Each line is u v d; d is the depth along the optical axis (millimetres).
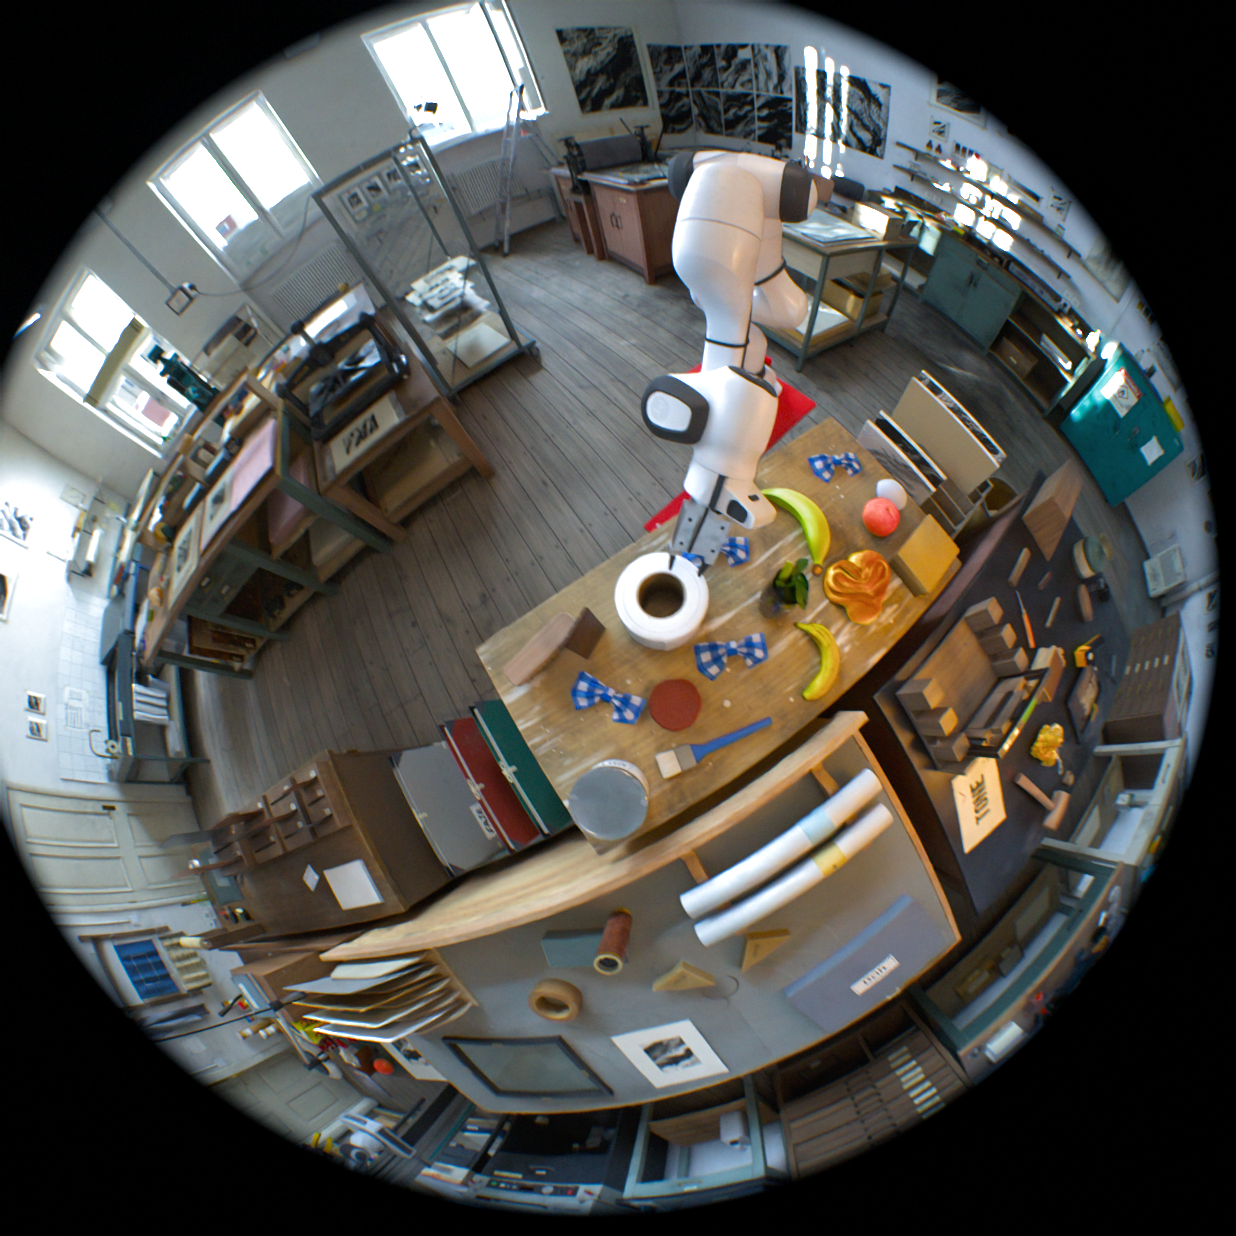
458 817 1039
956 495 888
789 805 565
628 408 1983
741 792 597
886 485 637
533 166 2409
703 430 429
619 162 1743
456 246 2906
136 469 2195
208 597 1361
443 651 1779
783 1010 396
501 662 752
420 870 929
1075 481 414
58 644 970
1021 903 545
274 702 1938
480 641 1754
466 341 2289
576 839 1015
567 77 1264
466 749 997
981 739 415
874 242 1031
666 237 1972
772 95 1092
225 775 1884
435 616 1843
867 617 600
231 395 1128
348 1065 484
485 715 1000
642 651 704
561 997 470
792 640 652
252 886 829
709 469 446
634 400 1994
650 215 1766
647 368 2057
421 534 2013
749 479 447
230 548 1280
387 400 1475
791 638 653
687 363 2020
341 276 2522
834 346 1876
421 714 1708
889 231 967
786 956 454
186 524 1358
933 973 694
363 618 1941
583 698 693
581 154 1609
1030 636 489
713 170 232
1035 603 512
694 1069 363
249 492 1192
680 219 297
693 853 560
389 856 867
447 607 1842
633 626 614
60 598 1086
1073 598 465
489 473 1998
